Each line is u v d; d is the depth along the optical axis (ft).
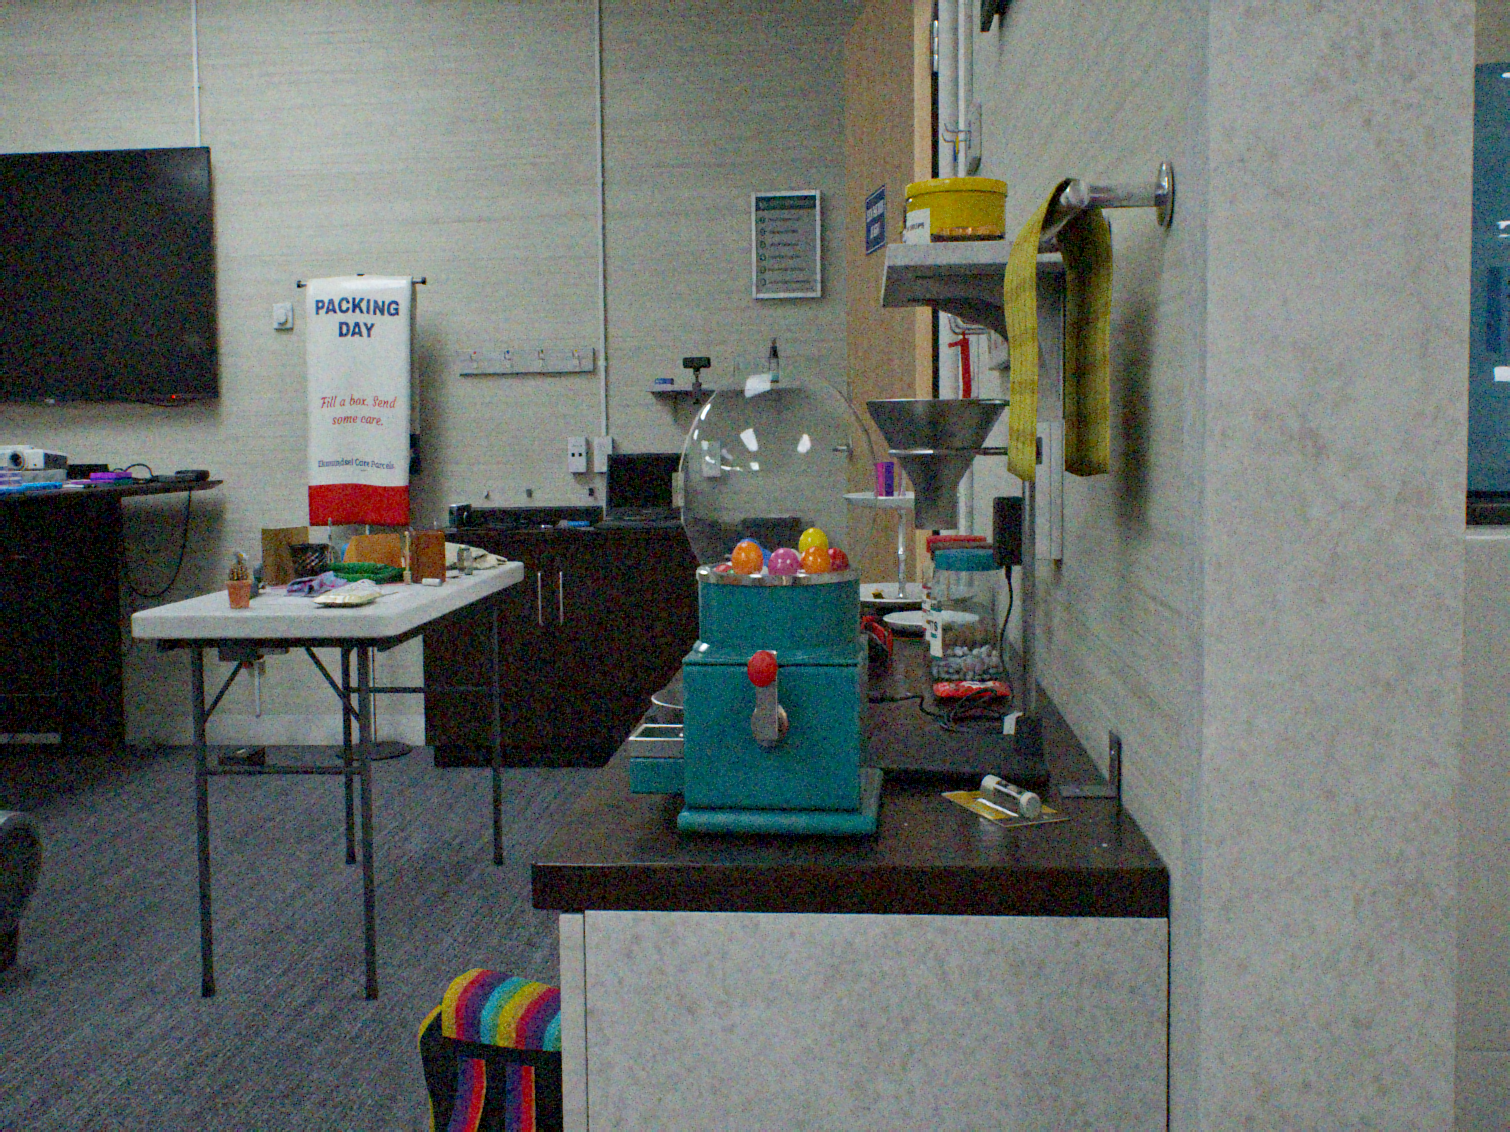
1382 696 2.621
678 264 18.582
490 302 18.831
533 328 18.801
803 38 18.266
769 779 3.400
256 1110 8.833
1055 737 4.454
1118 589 3.745
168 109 19.057
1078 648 4.454
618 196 18.597
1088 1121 3.164
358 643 10.386
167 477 18.054
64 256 19.041
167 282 18.938
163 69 19.029
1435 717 2.615
